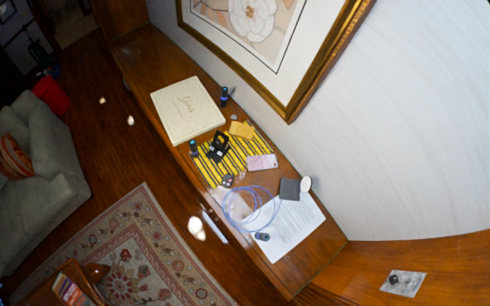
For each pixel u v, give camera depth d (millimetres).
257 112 768
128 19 896
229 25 499
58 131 1113
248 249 666
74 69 1750
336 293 468
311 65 375
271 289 1292
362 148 427
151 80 854
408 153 304
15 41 866
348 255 614
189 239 1353
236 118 828
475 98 98
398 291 274
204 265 1306
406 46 180
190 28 670
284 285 639
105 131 1532
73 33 2049
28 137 829
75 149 1445
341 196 617
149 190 1427
